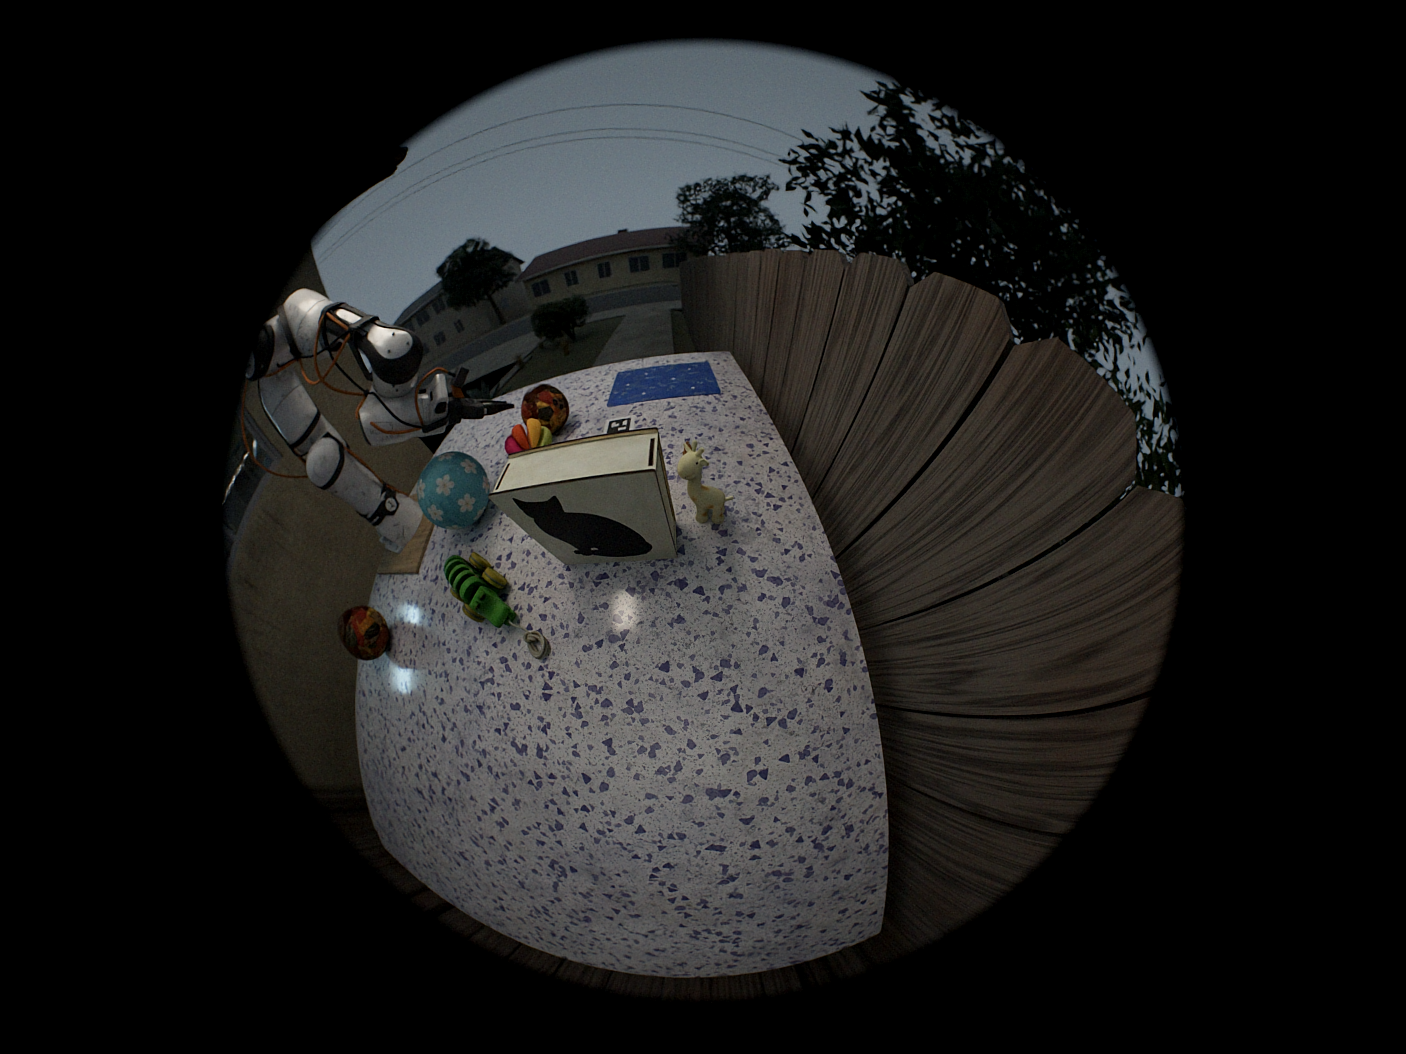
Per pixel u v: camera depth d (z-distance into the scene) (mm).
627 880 98
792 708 262
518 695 256
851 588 387
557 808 163
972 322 93
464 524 371
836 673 282
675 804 189
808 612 335
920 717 187
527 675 276
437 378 229
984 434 124
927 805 103
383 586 316
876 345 231
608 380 737
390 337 110
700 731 250
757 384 751
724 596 353
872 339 234
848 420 342
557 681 277
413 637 268
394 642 249
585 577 368
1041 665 57
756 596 352
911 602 242
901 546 263
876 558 317
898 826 122
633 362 817
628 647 312
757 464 495
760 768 217
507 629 312
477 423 684
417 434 246
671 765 222
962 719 123
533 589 353
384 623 240
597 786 195
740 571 374
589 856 119
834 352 326
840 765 205
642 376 732
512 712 239
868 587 338
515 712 240
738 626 329
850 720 241
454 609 318
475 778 155
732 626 329
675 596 354
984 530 138
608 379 742
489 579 312
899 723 222
